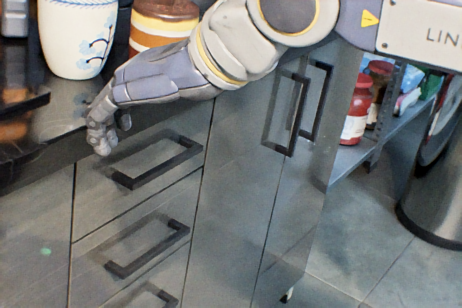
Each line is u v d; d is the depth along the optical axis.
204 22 0.495
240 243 1.299
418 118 3.060
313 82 1.288
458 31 0.402
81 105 0.739
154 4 0.846
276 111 1.193
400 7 0.410
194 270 1.166
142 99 0.537
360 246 2.116
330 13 0.429
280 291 1.654
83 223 0.827
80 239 0.839
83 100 0.751
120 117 0.648
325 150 1.513
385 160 2.651
